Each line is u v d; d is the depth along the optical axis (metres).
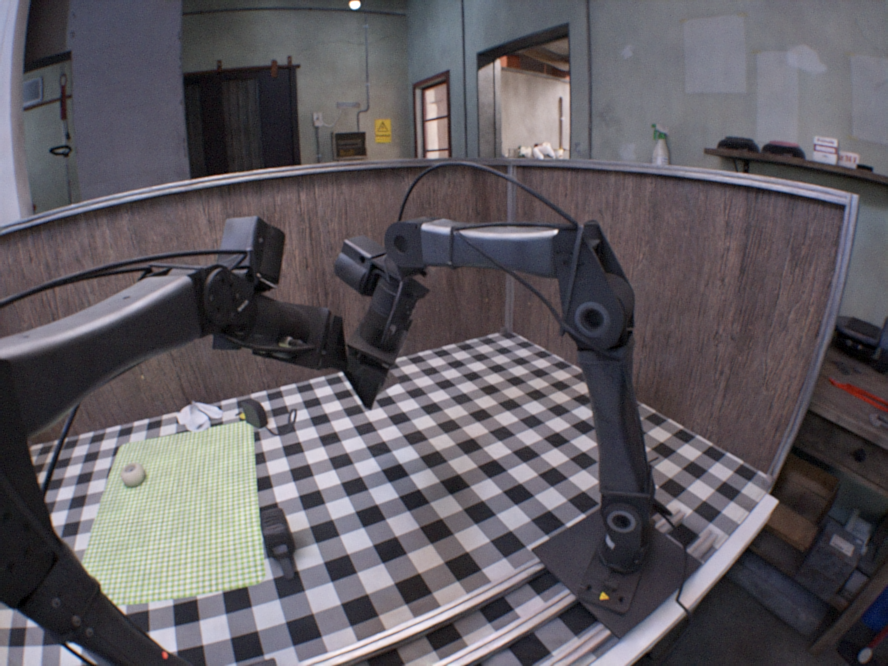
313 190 0.945
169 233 0.814
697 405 0.800
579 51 1.782
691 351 0.795
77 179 2.351
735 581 1.087
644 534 0.487
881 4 0.506
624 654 0.405
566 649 0.408
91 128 1.401
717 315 0.723
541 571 0.538
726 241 0.671
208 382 0.970
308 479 0.747
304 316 0.479
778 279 0.591
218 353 0.962
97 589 0.176
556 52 3.920
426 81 3.107
